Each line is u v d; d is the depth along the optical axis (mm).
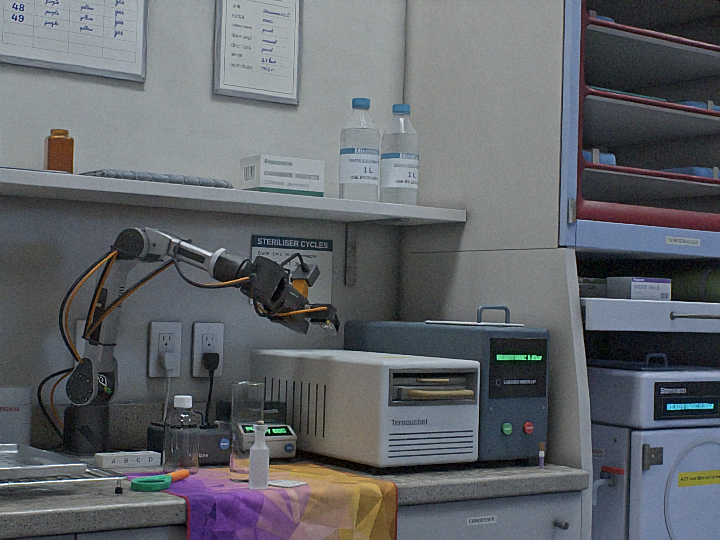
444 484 2139
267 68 2674
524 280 2523
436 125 2789
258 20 2662
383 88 2867
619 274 3069
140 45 2503
